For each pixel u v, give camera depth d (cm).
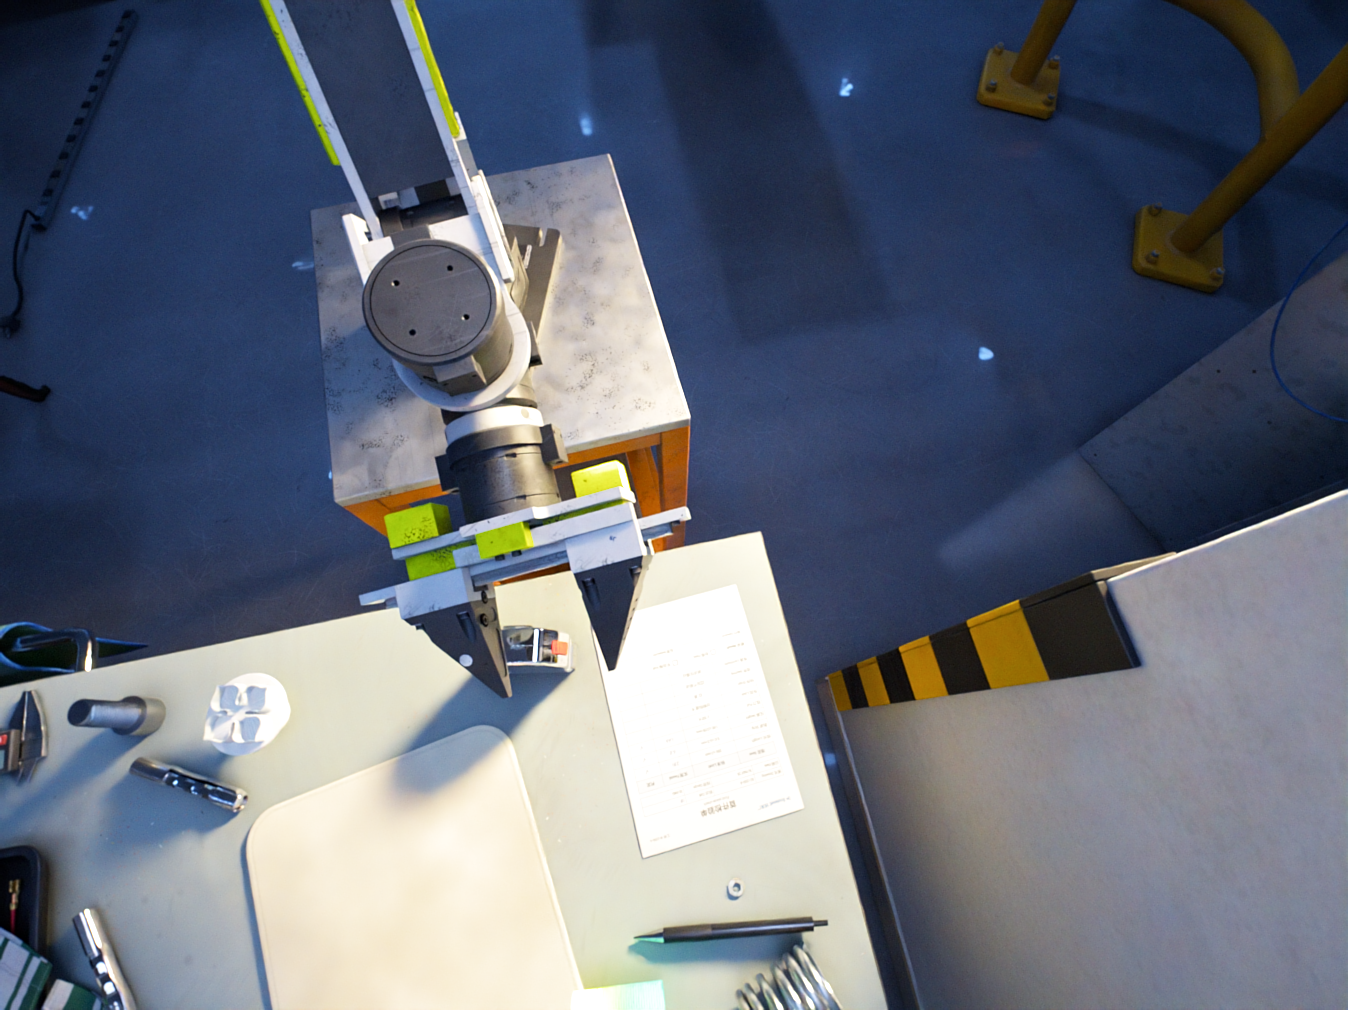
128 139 179.8
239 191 173.0
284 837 47.4
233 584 135.4
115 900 46.1
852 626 133.5
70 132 178.1
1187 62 196.2
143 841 47.5
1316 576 28.9
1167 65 195.4
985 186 176.2
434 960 44.8
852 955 45.4
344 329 66.1
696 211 171.9
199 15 198.9
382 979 44.4
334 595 134.8
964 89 189.6
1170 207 174.6
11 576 135.4
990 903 70.2
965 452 147.7
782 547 139.3
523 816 48.1
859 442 148.4
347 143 34.6
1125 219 172.8
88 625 132.0
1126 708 43.2
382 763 49.3
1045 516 142.4
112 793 48.6
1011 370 155.6
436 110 34.9
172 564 136.8
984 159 179.7
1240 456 114.4
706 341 157.6
